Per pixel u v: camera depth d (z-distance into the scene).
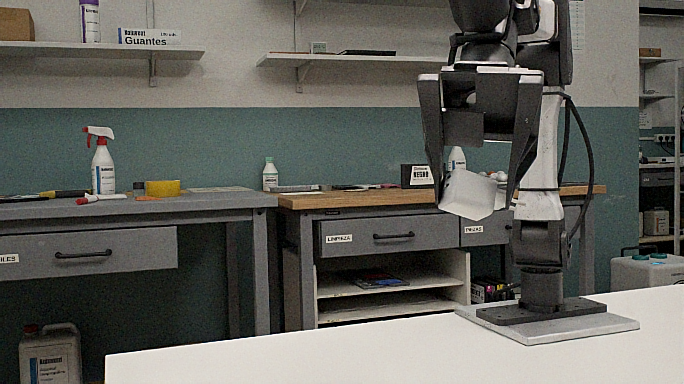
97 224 1.761
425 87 0.598
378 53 2.528
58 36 2.353
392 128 2.778
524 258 0.947
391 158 2.783
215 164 2.551
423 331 0.943
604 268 3.161
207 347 0.892
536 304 0.953
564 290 3.094
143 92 2.454
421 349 0.857
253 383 0.745
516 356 0.818
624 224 3.186
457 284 2.260
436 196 0.616
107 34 2.404
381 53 2.532
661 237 5.847
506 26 0.638
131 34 2.250
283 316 2.668
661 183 5.638
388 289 2.179
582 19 3.050
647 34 6.473
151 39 2.274
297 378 0.758
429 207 2.169
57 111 2.364
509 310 0.966
